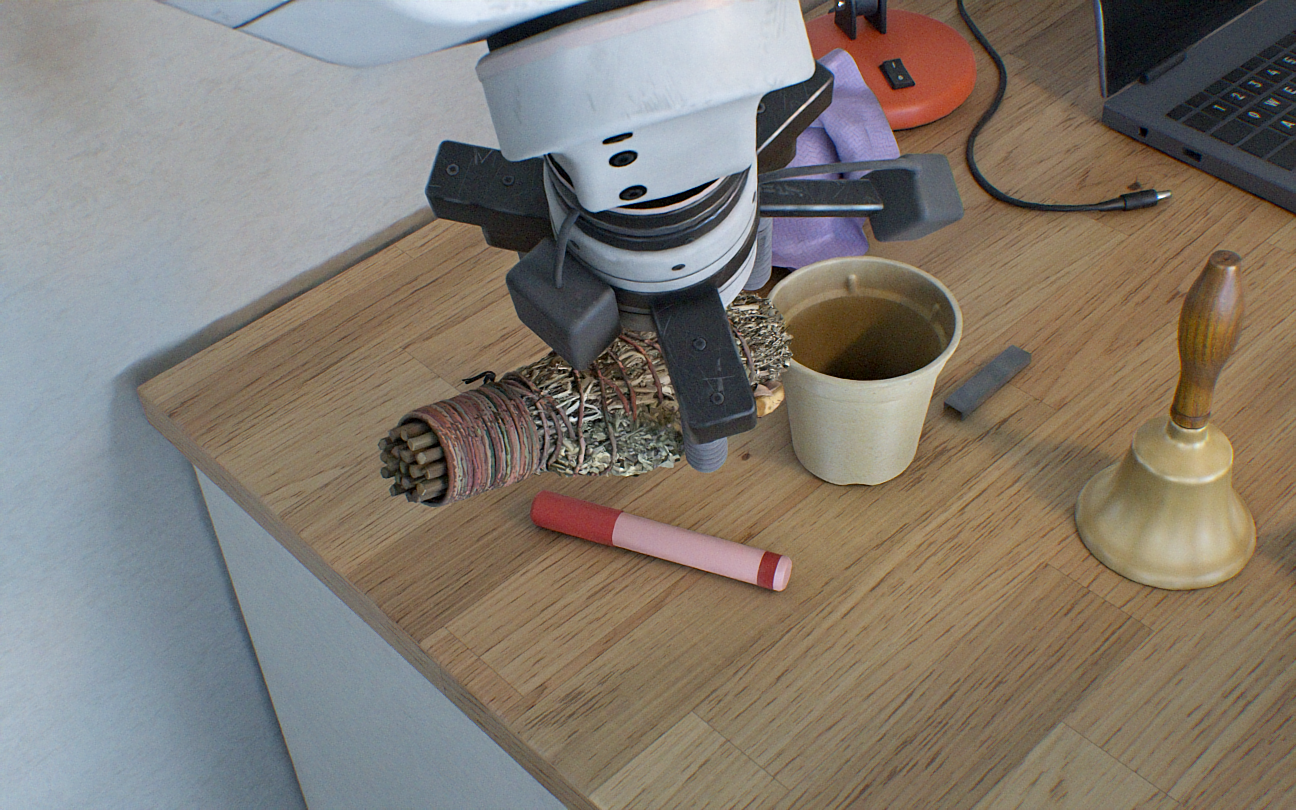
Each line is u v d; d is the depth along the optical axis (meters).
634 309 0.540
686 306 0.531
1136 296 0.898
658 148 0.440
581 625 0.747
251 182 0.904
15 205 0.809
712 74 0.394
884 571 0.761
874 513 0.789
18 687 0.962
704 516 0.794
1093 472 0.801
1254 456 0.803
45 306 0.849
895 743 0.690
